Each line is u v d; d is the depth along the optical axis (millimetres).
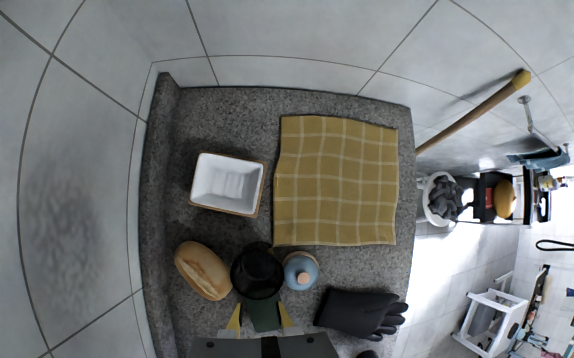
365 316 366
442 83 310
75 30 111
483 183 873
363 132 414
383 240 398
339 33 246
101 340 163
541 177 539
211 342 127
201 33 248
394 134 417
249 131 404
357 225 400
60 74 116
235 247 386
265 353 112
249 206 354
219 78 383
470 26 151
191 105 400
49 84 105
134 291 278
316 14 214
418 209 1355
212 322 369
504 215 804
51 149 126
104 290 202
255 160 364
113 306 213
